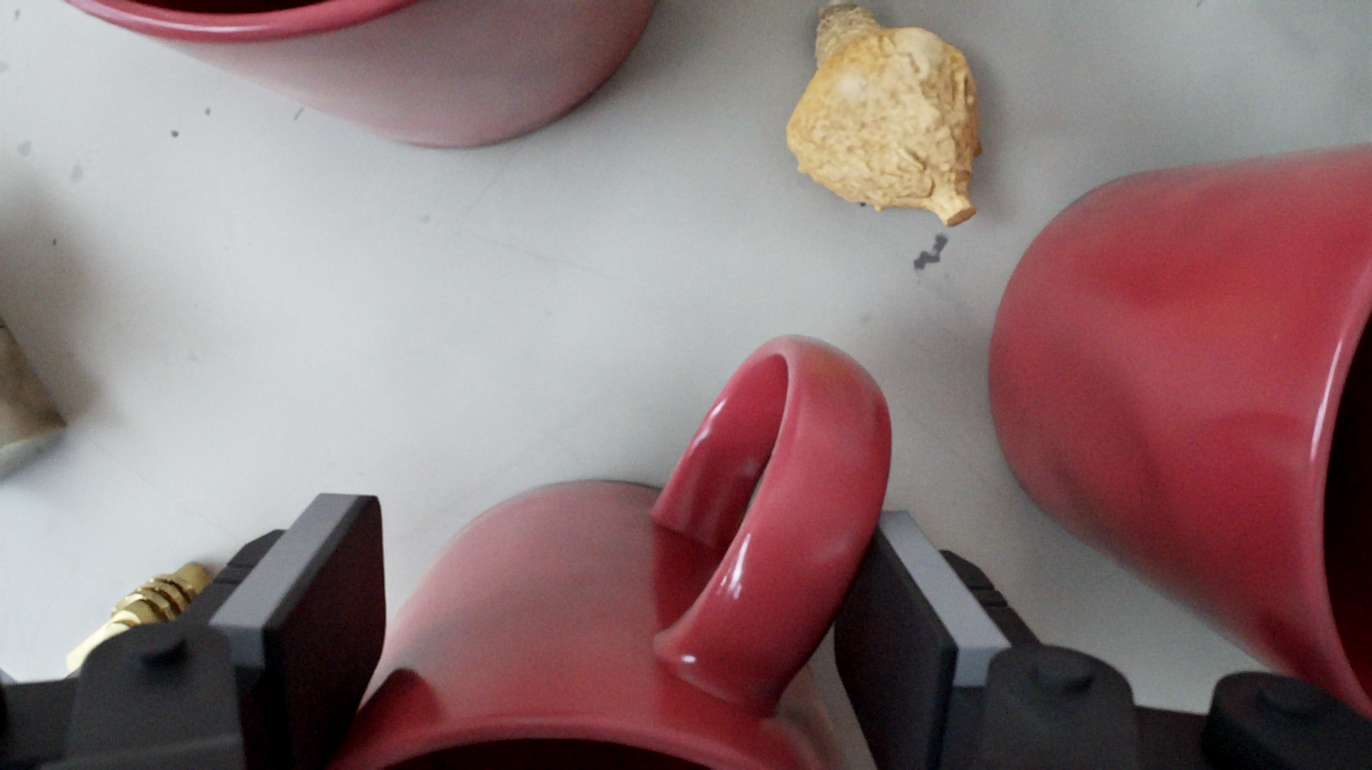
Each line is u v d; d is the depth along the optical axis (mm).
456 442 183
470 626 114
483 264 179
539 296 180
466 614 120
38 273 176
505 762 187
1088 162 180
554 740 187
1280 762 62
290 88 108
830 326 182
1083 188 181
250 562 98
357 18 80
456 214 178
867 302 182
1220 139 180
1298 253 99
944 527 188
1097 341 138
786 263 181
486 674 99
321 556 92
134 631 70
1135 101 179
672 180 178
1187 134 180
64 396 179
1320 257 95
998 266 182
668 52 175
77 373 179
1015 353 169
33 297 176
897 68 148
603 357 182
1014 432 173
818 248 180
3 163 173
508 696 92
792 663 102
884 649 98
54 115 172
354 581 102
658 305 181
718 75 176
